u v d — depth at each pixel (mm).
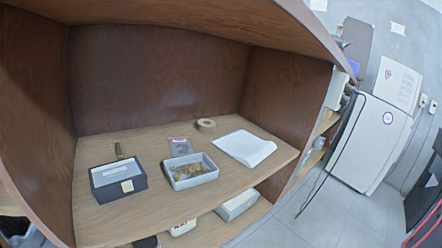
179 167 328
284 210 730
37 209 54
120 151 313
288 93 503
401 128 583
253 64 598
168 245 369
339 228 593
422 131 643
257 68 586
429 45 412
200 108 571
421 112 647
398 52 760
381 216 605
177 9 179
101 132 362
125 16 211
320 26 169
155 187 265
